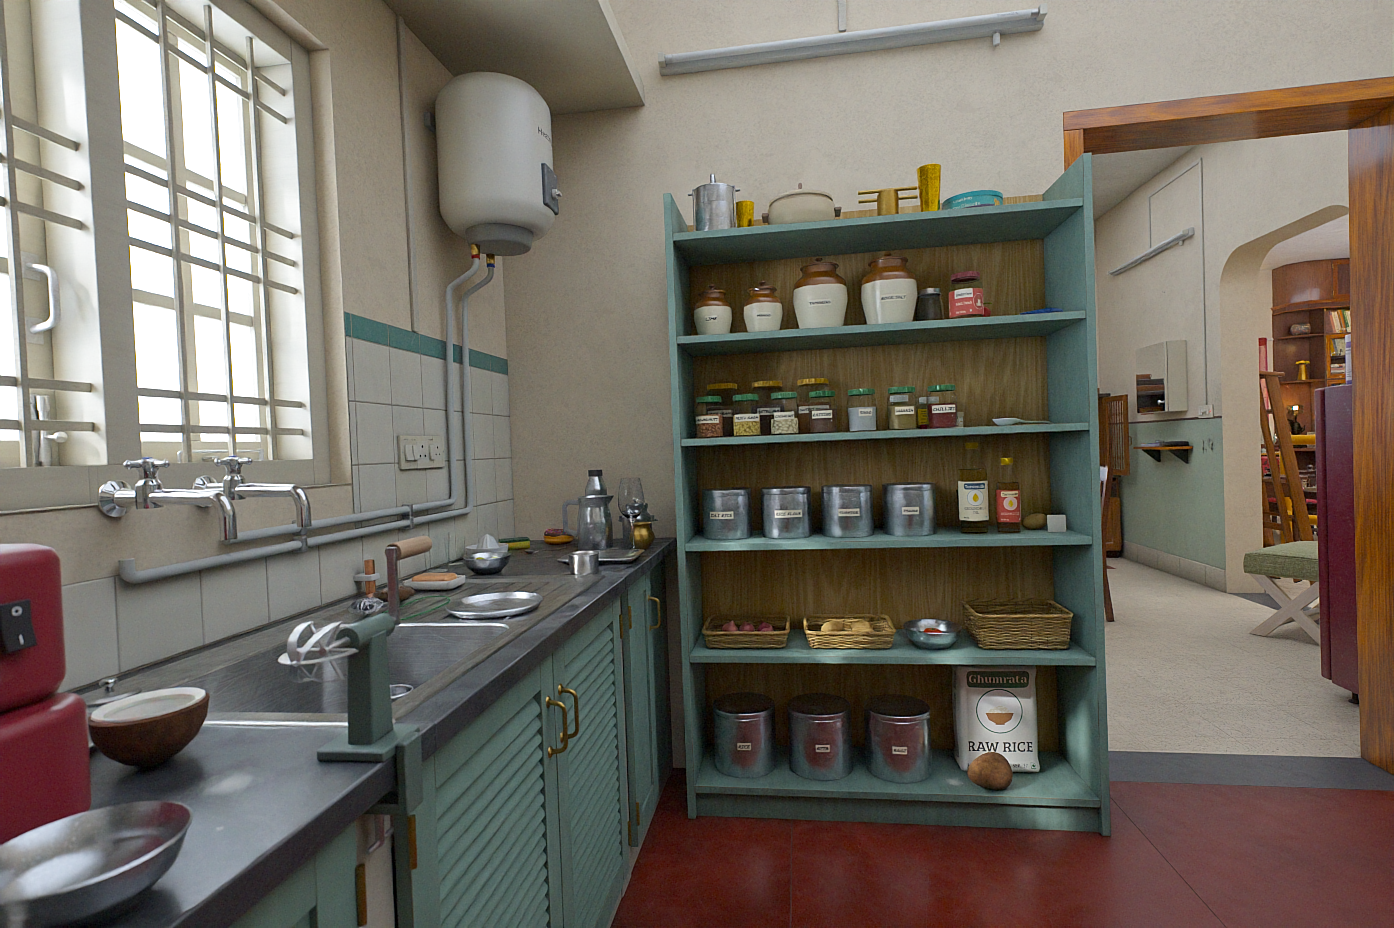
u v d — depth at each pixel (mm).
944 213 1983
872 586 2342
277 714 861
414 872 809
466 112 1917
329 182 1617
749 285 2376
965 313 2058
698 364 2408
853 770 2191
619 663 1731
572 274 2487
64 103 1104
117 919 486
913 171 2310
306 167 1590
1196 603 4530
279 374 1582
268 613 1359
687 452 2228
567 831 1320
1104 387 6551
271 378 1476
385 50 1835
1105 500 4149
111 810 553
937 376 2295
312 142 1614
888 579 2334
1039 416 2252
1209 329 4878
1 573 551
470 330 2254
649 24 2424
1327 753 2408
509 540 2291
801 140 2360
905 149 2312
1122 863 1834
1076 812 1988
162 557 1142
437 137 1996
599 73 2214
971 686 2141
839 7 2320
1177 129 2267
